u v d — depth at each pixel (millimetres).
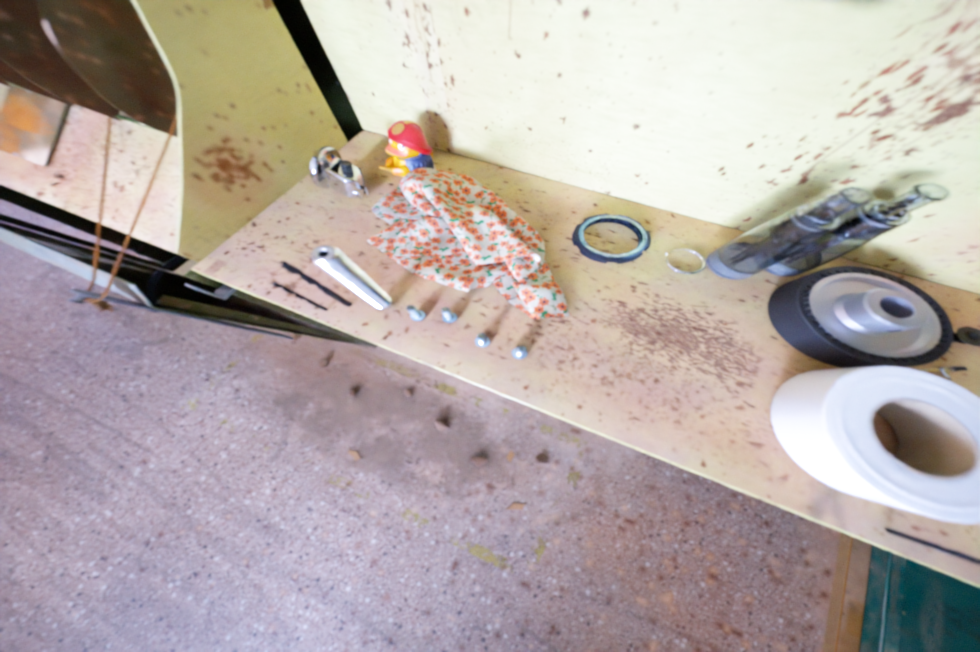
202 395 1047
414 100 413
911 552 263
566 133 373
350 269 258
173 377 1075
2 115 421
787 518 875
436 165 471
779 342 344
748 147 309
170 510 906
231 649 777
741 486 286
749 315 358
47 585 837
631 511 888
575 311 364
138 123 373
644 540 858
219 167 364
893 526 271
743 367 332
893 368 277
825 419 260
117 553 865
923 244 335
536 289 350
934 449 271
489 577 829
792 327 330
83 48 267
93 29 266
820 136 278
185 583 834
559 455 952
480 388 1042
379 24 334
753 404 316
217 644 781
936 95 227
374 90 423
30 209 653
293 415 1015
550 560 843
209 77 313
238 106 347
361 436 984
